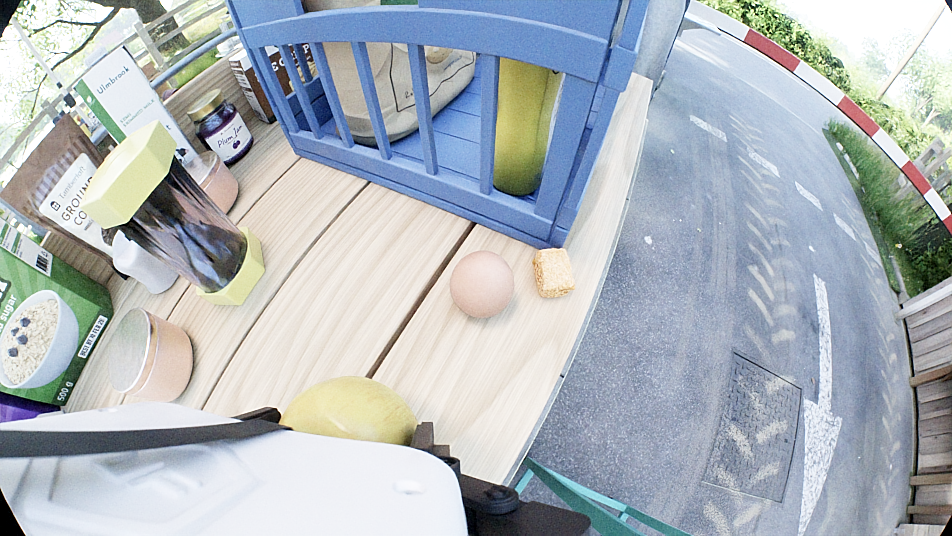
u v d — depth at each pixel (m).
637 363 0.982
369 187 0.279
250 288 0.219
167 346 0.152
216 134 0.259
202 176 0.216
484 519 0.060
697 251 1.229
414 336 0.210
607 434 0.861
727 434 0.816
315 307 0.217
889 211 1.337
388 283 0.230
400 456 0.053
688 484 0.737
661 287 1.134
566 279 0.210
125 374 0.116
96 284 0.182
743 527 0.597
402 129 0.283
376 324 0.213
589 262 0.242
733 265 1.196
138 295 0.209
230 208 0.267
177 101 0.232
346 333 0.209
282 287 0.225
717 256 1.219
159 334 0.147
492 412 0.185
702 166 1.558
